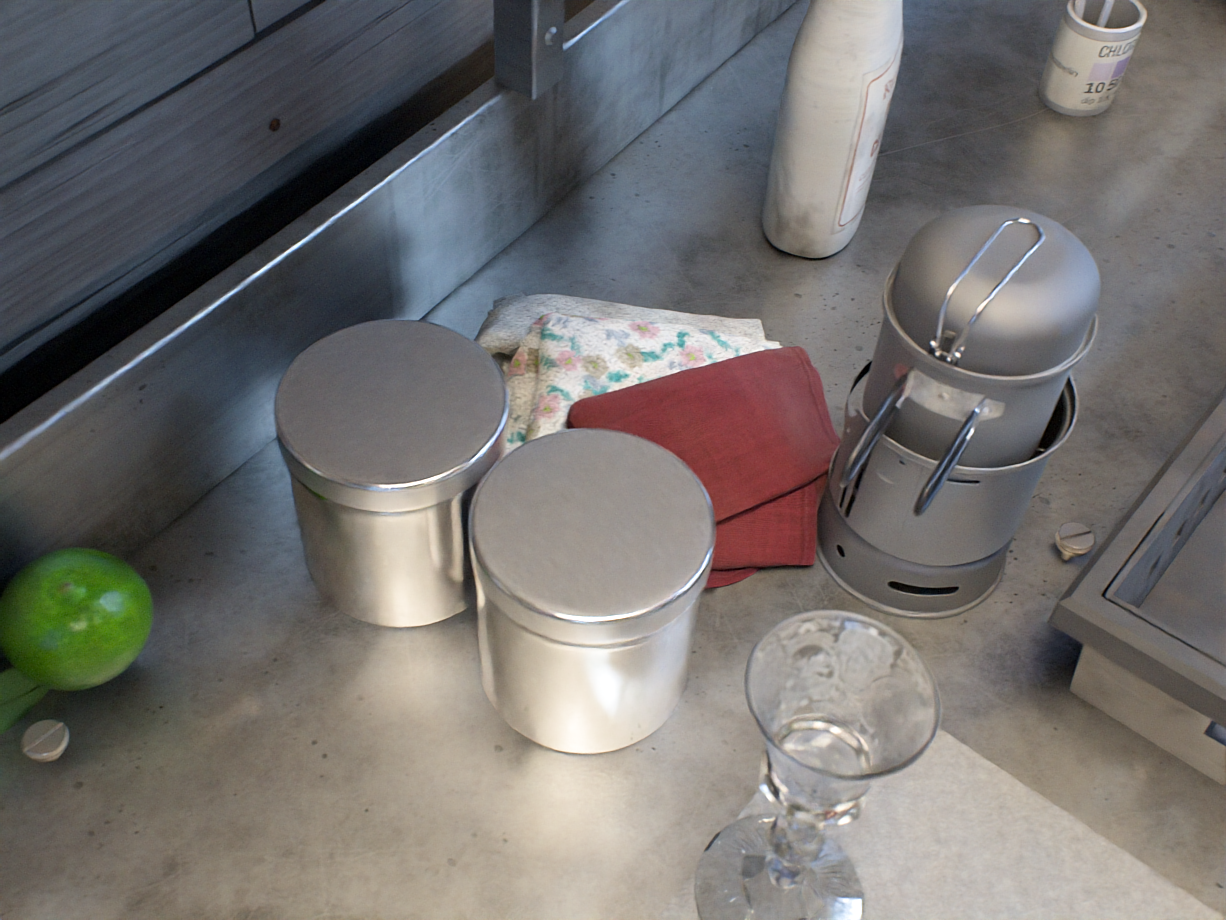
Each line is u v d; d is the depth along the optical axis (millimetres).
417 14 792
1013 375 525
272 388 661
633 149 841
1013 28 933
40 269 657
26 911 534
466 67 853
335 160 792
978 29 932
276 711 589
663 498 542
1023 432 554
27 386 685
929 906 542
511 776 573
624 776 575
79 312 689
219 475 660
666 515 537
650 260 779
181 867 545
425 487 545
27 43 596
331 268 654
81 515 595
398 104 815
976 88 891
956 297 515
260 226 766
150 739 579
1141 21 838
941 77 897
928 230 538
